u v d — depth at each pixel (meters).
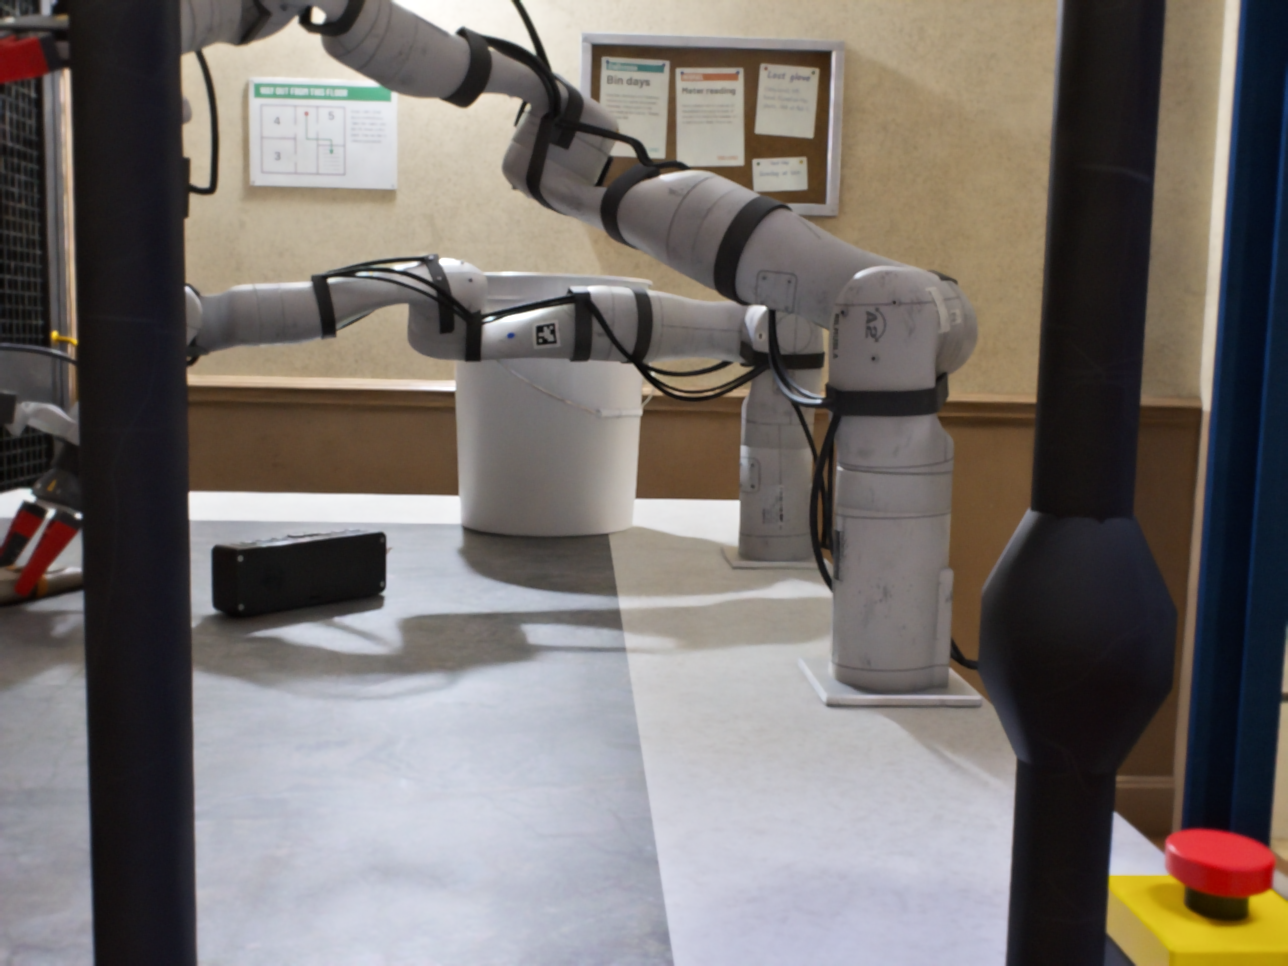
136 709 0.163
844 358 1.000
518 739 0.883
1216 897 0.500
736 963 0.570
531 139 1.207
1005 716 0.172
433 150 2.816
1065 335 0.164
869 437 0.990
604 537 1.820
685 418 2.903
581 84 2.787
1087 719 0.163
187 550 0.166
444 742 0.873
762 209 1.077
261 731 0.888
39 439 2.652
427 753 0.849
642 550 1.716
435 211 2.830
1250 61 2.776
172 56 0.159
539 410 1.776
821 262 1.075
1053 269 0.166
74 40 0.154
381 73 1.099
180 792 0.168
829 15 2.817
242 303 1.404
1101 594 0.161
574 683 1.032
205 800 0.754
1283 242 2.807
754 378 1.588
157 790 0.165
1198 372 2.938
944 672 1.013
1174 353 2.931
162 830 0.166
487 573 1.516
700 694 1.010
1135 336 0.163
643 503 2.229
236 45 1.034
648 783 0.802
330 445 2.878
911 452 0.980
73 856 0.669
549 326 1.542
